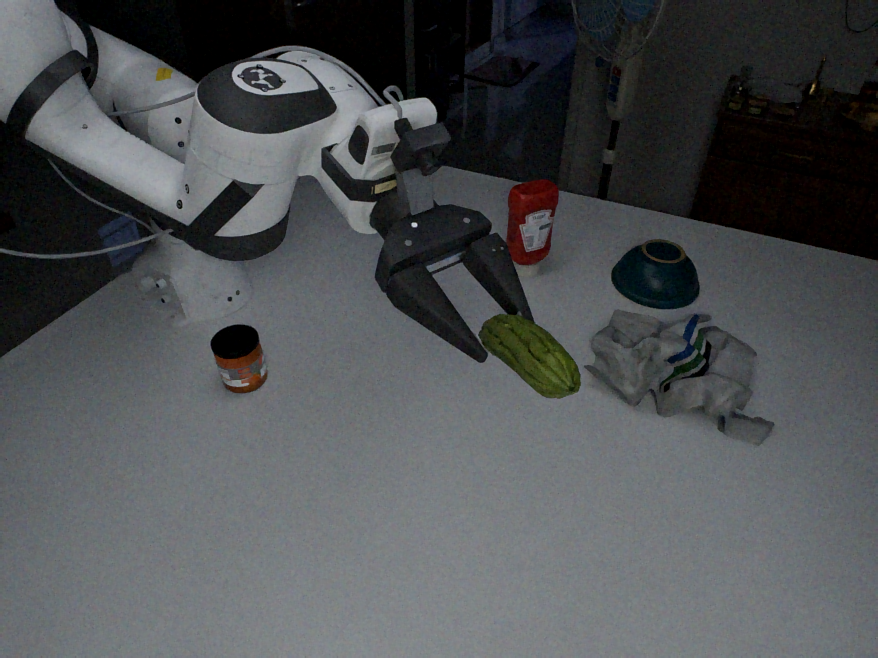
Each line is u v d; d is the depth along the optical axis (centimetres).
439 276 108.3
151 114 72.7
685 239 117.7
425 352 93.3
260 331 97.0
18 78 46.7
